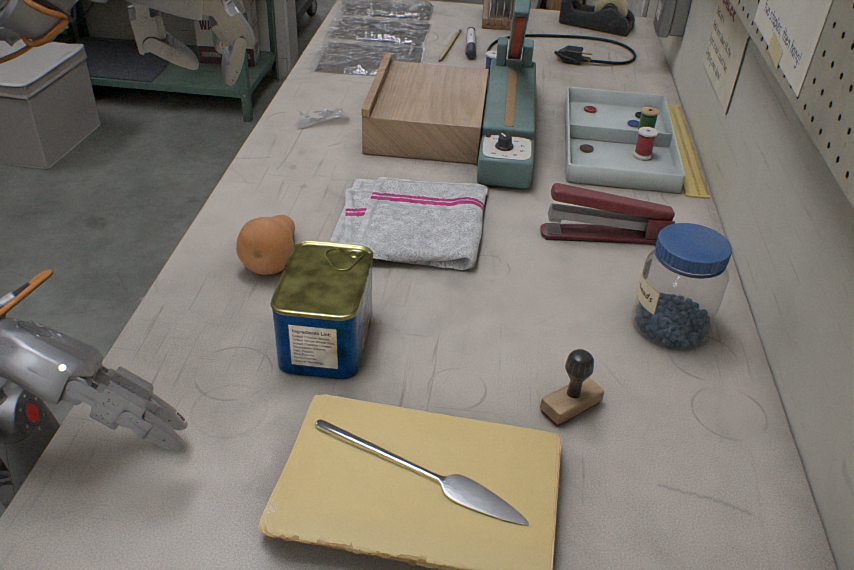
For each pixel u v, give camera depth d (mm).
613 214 1019
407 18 1673
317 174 1136
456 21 1671
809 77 724
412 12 1705
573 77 1456
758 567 652
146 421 639
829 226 742
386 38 1576
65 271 2399
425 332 870
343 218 1031
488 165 1096
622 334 881
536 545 625
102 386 646
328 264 820
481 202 1059
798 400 771
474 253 958
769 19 847
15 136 2808
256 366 817
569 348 859
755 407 799
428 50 1533
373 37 1577
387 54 1313
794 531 682
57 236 2543
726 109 1101
